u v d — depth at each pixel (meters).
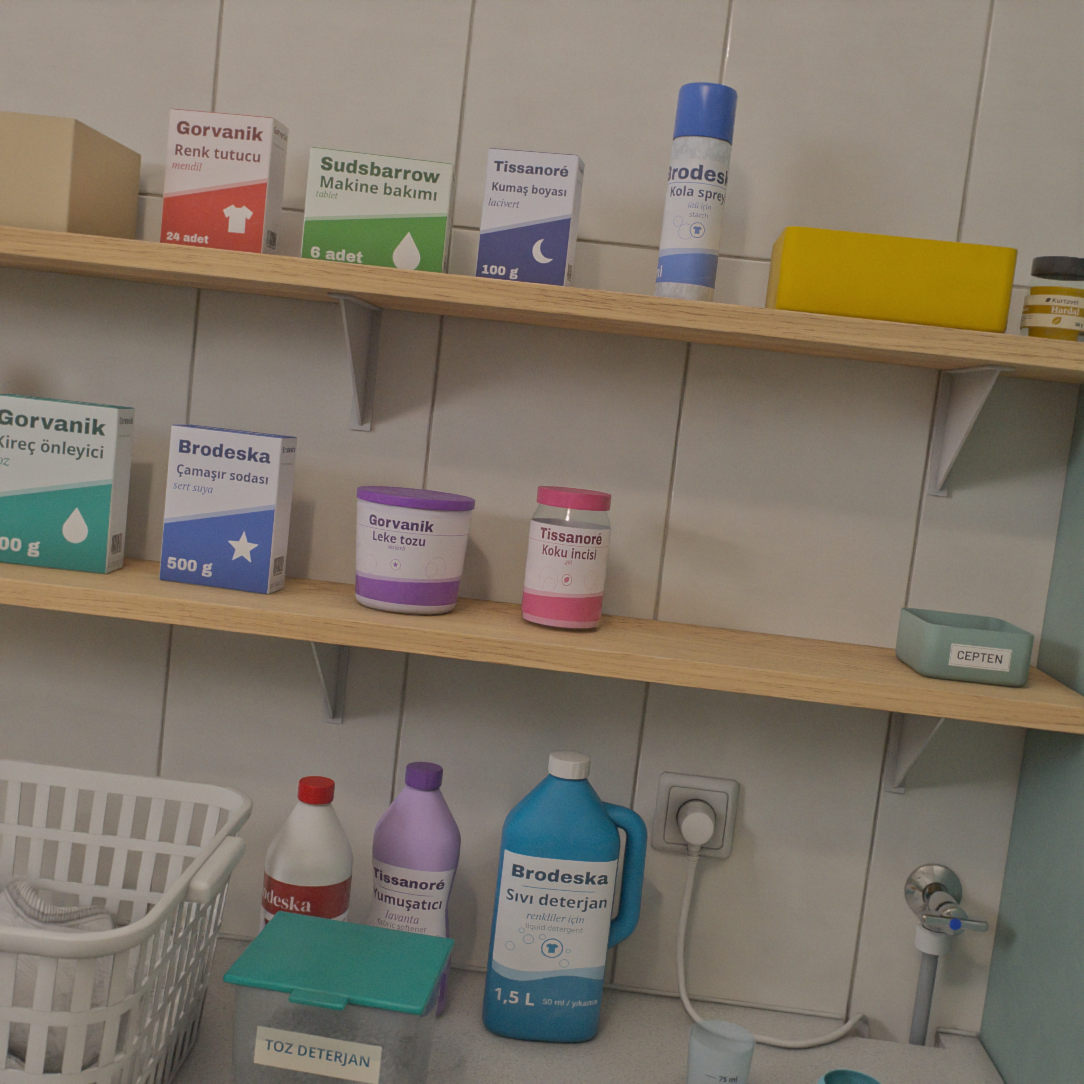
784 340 1.102
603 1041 1.235
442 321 1.294
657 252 1.274
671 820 1.318
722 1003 1.341
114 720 1.353
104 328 1.312
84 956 0.854
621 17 1.254
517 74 1.264
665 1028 1.275
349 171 1.147
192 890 0.966
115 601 1.133
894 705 1.105
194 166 1.170
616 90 1.261
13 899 1.154
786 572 1.299
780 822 1.325
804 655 1.199
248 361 1.307
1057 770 1.204
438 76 1.269
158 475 1.324
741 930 1.338
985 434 1.275
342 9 1.267
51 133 1.110
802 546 1.295
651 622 1.290
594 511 1.303
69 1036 0.870
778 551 1.297
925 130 1.249
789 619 1.303
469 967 1.352
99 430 1.198
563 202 1.153
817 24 1.244
